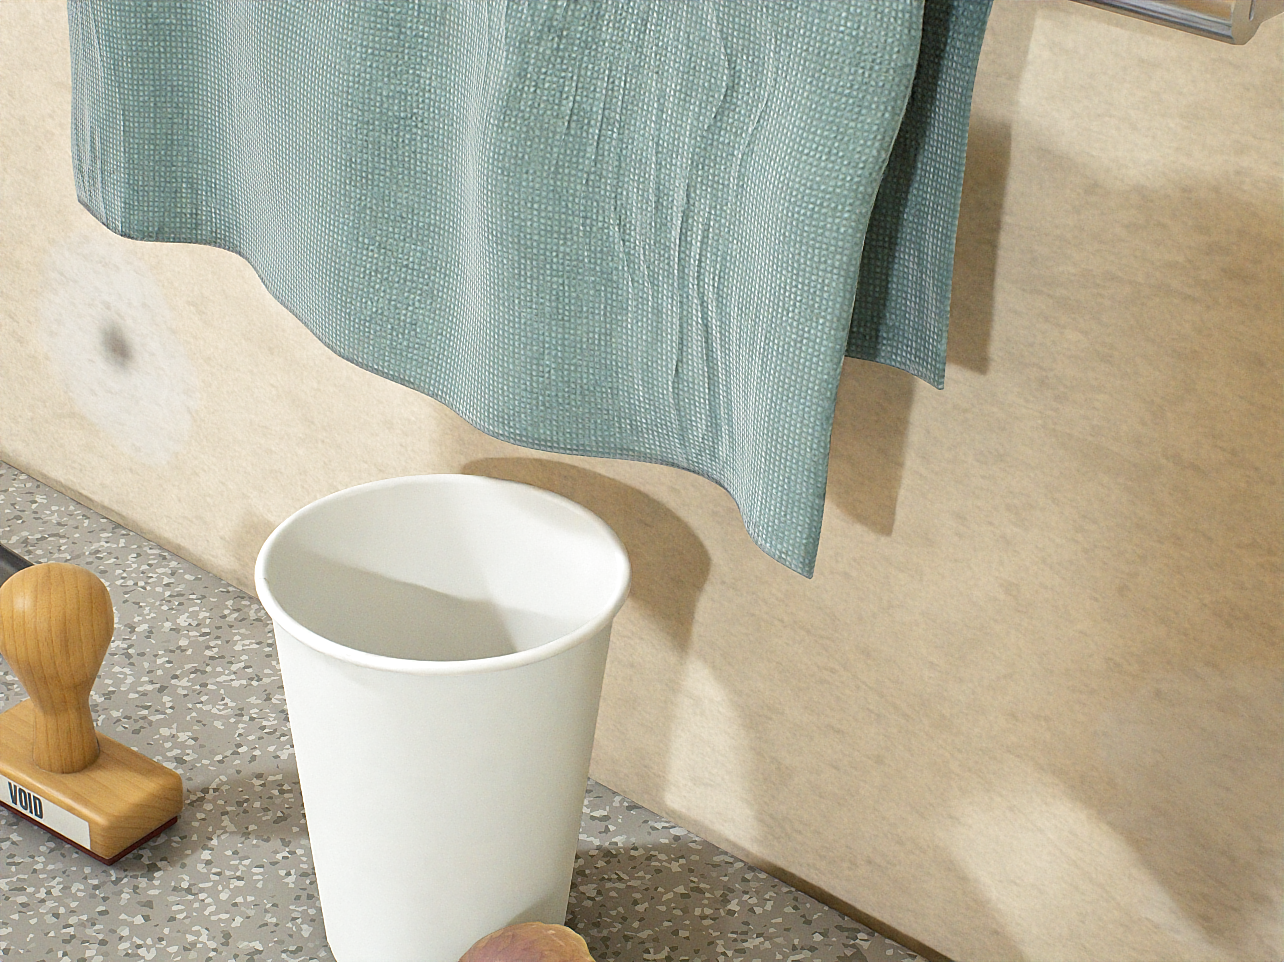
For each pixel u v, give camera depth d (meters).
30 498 0.838
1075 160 0.541
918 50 0.473
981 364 0.578
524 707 0.574
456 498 0.634
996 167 0.555
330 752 0.586
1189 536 0.557
